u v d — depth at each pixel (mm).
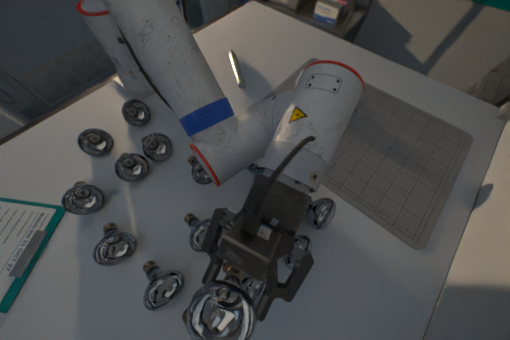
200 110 242
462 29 1232
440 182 510
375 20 1471
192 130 256
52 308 391
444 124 596
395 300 396
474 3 1134
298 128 205
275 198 204
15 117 1338
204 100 241
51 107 1736
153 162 540
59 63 1604
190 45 228
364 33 1572
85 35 1632
